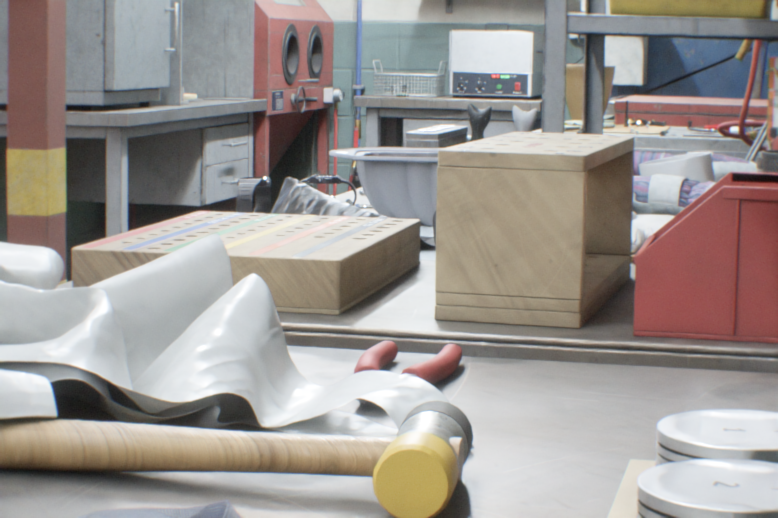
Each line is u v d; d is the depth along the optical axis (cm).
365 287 133.5
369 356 101.3
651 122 436.7
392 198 184.8
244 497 74.6
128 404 87.2
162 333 97.3
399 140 692.6
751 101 484.6
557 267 120.7
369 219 154.1
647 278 117.4
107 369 82.2
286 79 629.3
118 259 128.7
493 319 122.5
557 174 119.9
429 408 77.8
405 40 690.2
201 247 96.8
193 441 75.9
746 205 115.1
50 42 359.4
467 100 641.5
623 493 67.9
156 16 512.6
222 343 88.6
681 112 452.0
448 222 122.5
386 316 125.2
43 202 362.8
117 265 128.8
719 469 60.9
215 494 75.0
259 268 126.3
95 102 484.8
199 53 610.1
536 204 120.6
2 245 104.2
